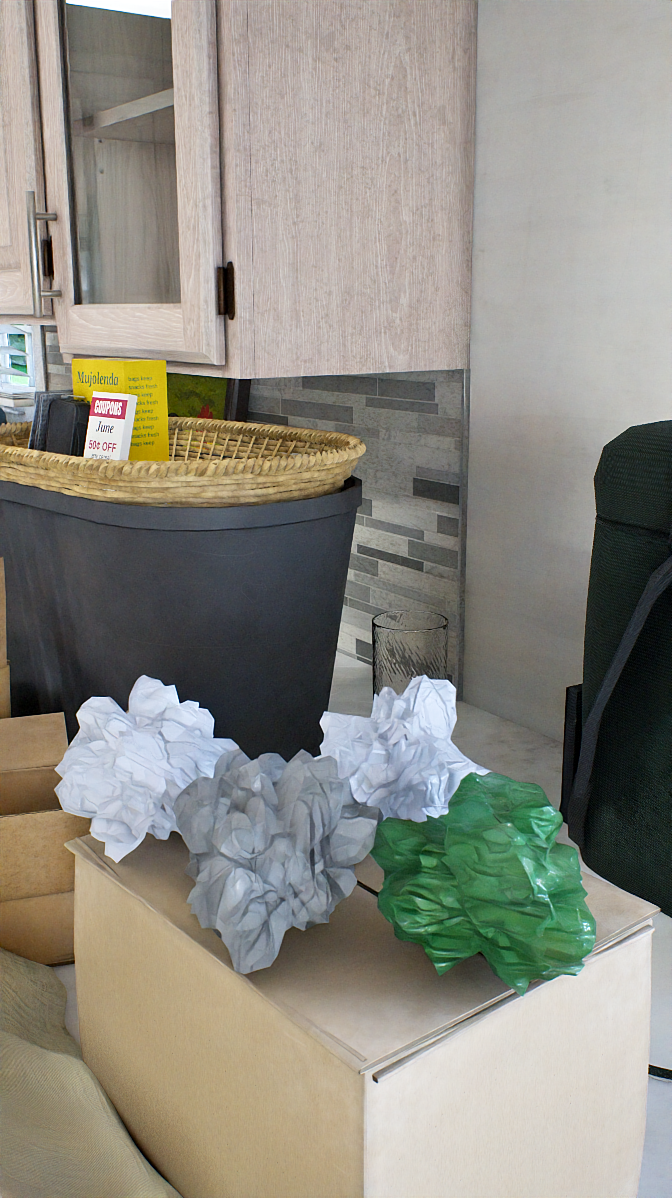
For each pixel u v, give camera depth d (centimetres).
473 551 141.5
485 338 134.3
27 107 151.0
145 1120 62.3
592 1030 55.3
